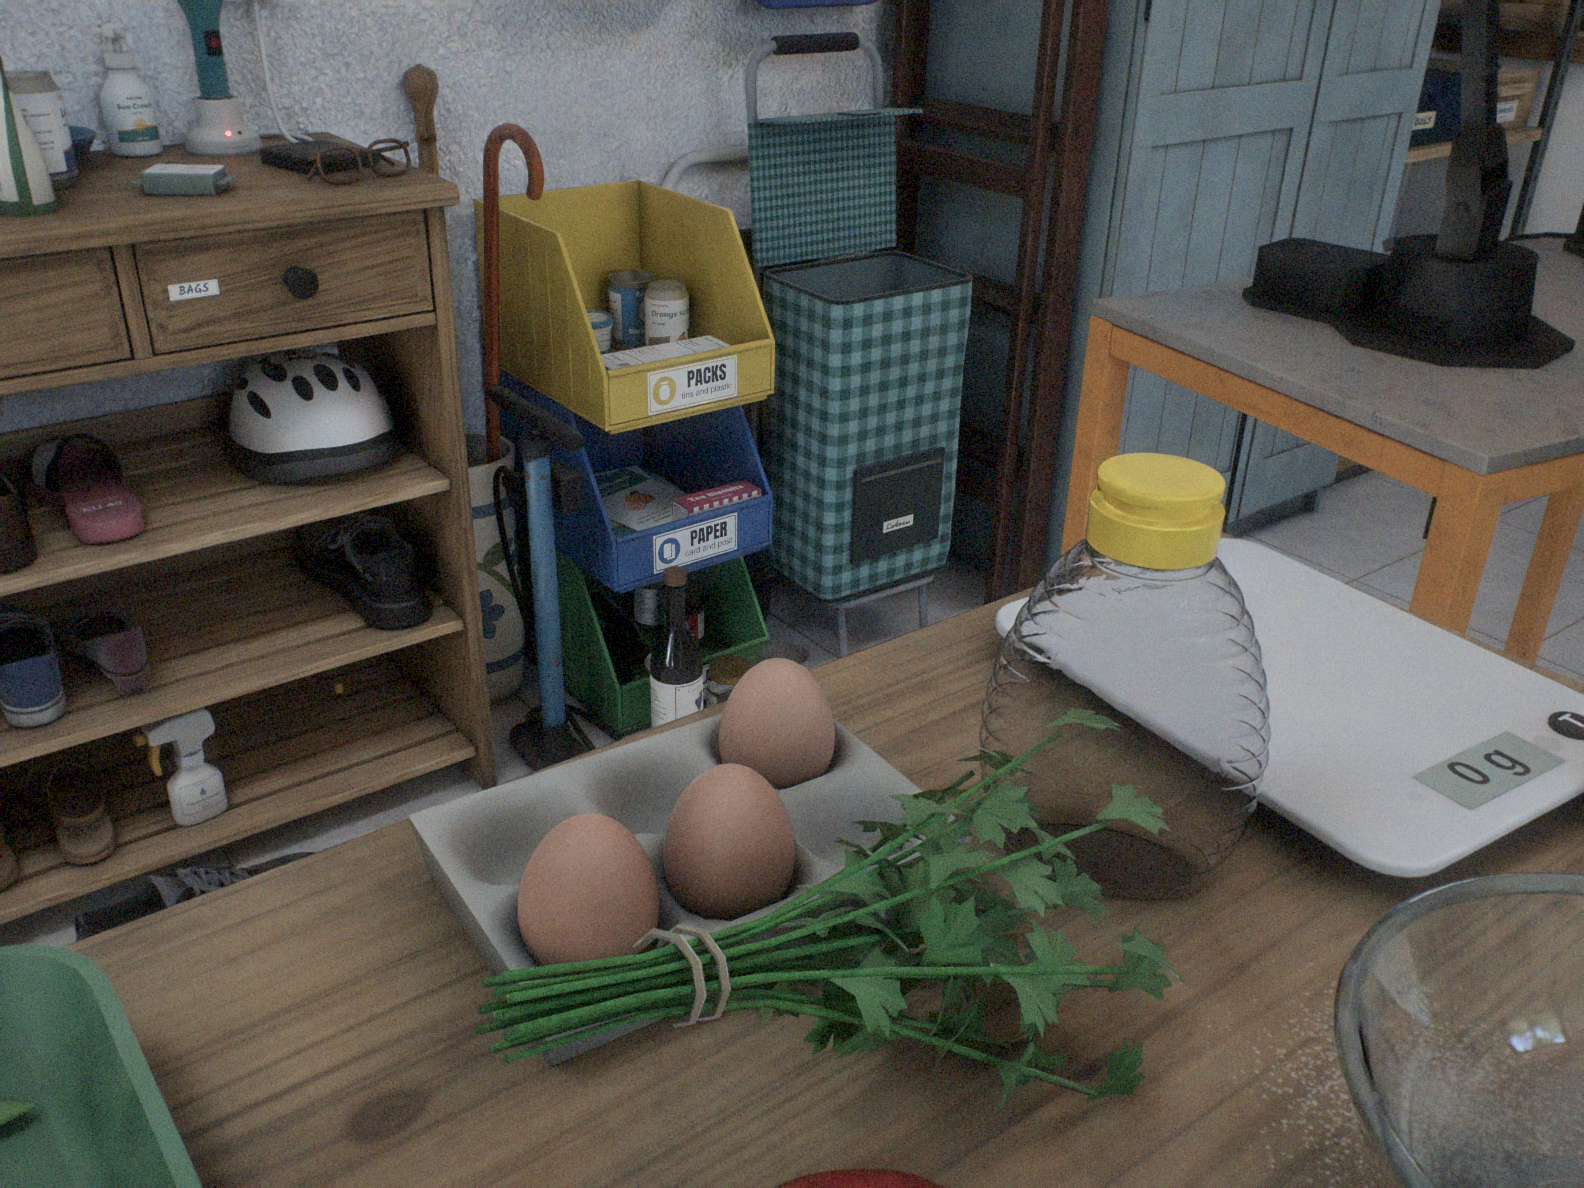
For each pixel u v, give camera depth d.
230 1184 0.376
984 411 2.542
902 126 2.374
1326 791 0.517
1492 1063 0.424
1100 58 2.097
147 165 1.655
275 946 0.458
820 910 0.450
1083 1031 0.432
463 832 0.480
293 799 1.852
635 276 2.206
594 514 1.990
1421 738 0.551
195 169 1.518
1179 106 2.161
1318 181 2.469
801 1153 0.389
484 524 2.059
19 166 1.386
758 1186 0.379
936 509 2.279
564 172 2.139
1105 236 2.214
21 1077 0.401
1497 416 1.135
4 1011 0.402
